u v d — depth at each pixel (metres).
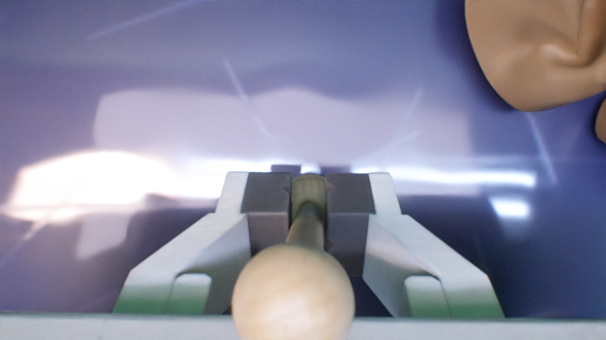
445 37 0.147
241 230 0.087
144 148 0.150
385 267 0.087
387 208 0.088
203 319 0.057
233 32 0.148
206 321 0.056
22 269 0.153
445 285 0.070
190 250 0.077
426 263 0.074
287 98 0.149
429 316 0.065
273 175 0.098
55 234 0.152
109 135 0.151
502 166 0.147
